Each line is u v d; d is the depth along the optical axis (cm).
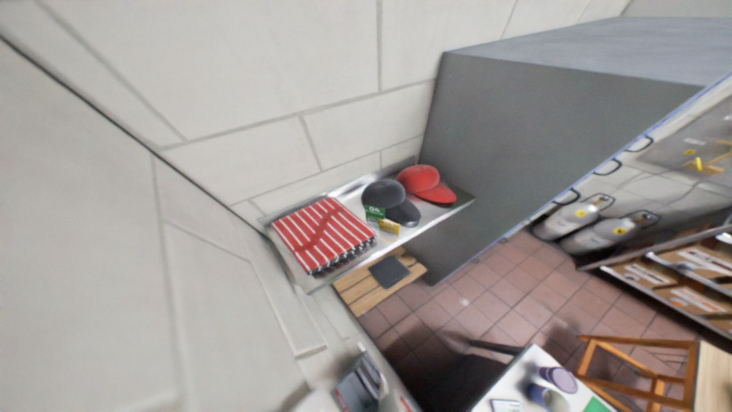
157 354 12.2
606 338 121.6
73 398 8.3
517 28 55.6
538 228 193.3
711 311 120.6
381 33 38.2
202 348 15.3
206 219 33.2
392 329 149.2
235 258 32.7
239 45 29.2
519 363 81.6
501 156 52.4
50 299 9.7
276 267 50.8
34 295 9.3
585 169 40.5
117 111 27.8
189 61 27.8
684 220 129.2
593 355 133.4
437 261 125.1
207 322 17.6
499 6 47.2
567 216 163.9
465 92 49.5
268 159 45.2
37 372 7.9
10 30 19.9
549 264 177.9
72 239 12.5
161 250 19.4
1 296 8.5
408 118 59.3
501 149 51.2
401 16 37.7
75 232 13.0
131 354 11.1
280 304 35.6
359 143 56.4
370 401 36.0
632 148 97.5
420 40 43.2
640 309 150.6
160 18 24.0
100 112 28.0
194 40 26.6
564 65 34.9
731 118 97.2
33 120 16.3
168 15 24.1
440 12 40.9
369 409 34.1
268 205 55.7
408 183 62.9
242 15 27.3
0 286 8.6
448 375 124.2
